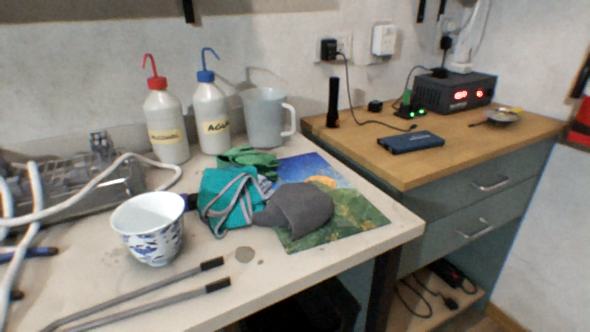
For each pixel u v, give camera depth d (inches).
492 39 38.37
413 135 28.87
